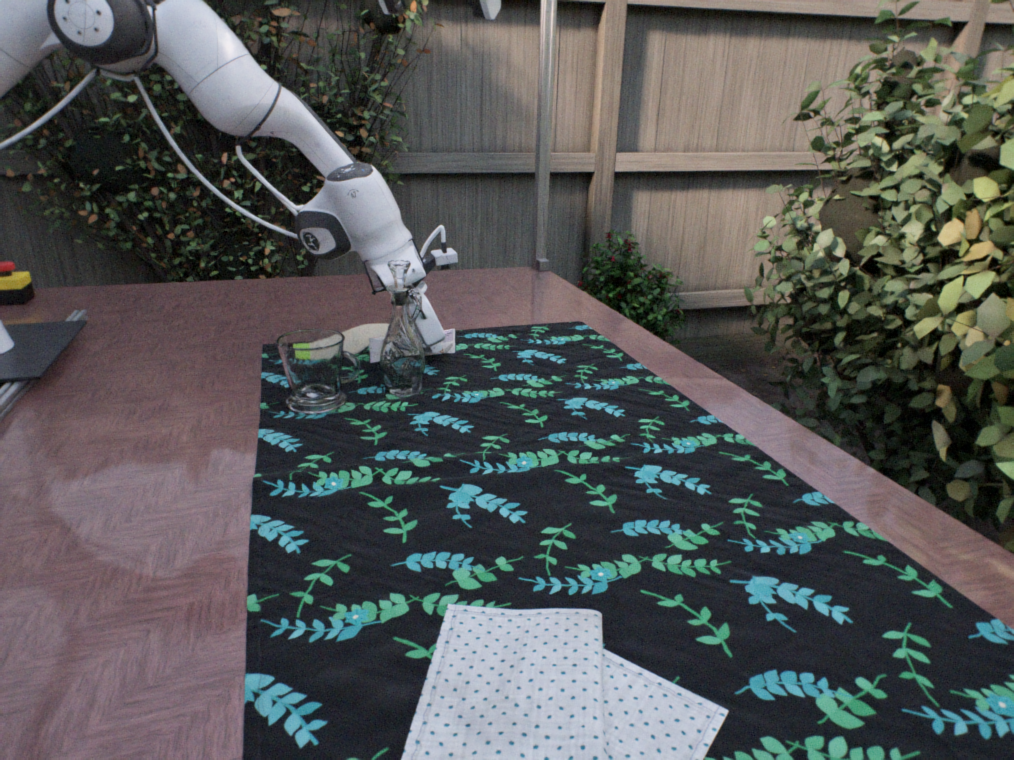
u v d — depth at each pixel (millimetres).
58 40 985
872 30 3187
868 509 777
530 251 3116
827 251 1818
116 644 566
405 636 577
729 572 665
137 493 781
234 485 800
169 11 975
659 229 3251
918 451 1887
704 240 3334
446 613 602
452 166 2829
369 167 1053
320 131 1129
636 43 2919
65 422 947
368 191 1039
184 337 1293
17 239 2573
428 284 1706
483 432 939
